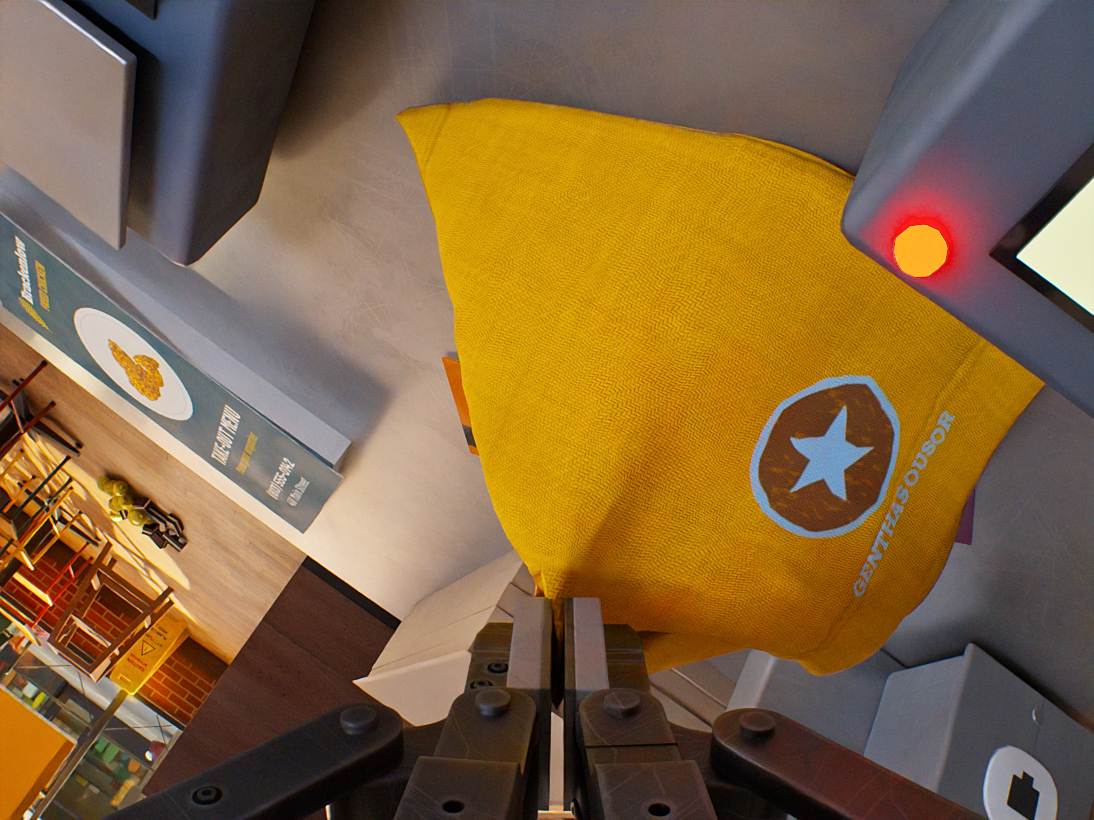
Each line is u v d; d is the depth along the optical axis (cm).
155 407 45.6
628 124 18.9
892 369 18.5
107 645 533.3
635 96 20.1
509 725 12.0
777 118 18.8
